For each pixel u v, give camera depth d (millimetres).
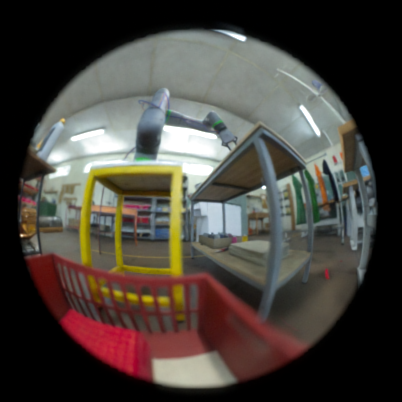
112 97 926
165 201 3239
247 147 384
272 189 277
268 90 915
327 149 1512
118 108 1290
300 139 1896
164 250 1640
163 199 2990
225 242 911
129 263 870
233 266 449
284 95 847
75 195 2230
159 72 738
